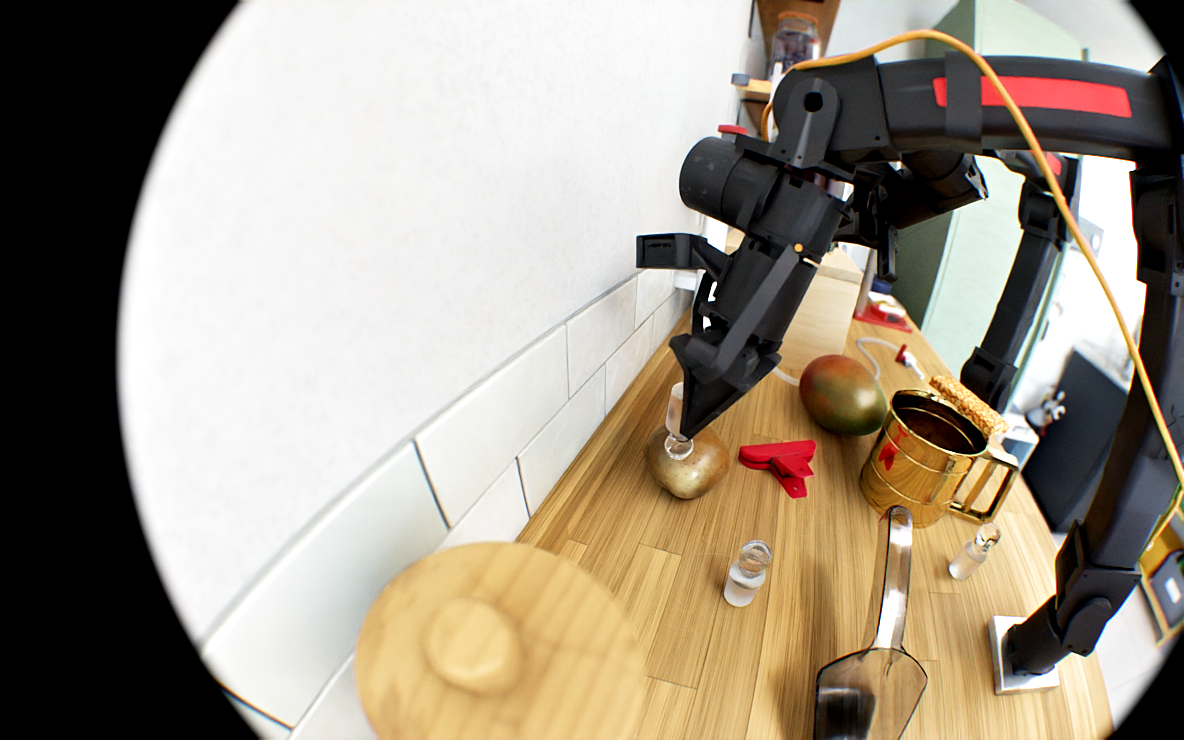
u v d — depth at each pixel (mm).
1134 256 1137
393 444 142
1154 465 102
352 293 109
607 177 300
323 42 57
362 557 115
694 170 257
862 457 474
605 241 330
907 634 247
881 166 296
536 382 254
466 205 160
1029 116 119
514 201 195
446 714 71
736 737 178
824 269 598
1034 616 191
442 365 170
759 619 269
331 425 107
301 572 81
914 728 166
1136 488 113
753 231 246
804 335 653
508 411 225
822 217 226
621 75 266
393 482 136
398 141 109
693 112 492
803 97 187
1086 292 1354
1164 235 86
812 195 220
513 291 218
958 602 269
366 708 60
